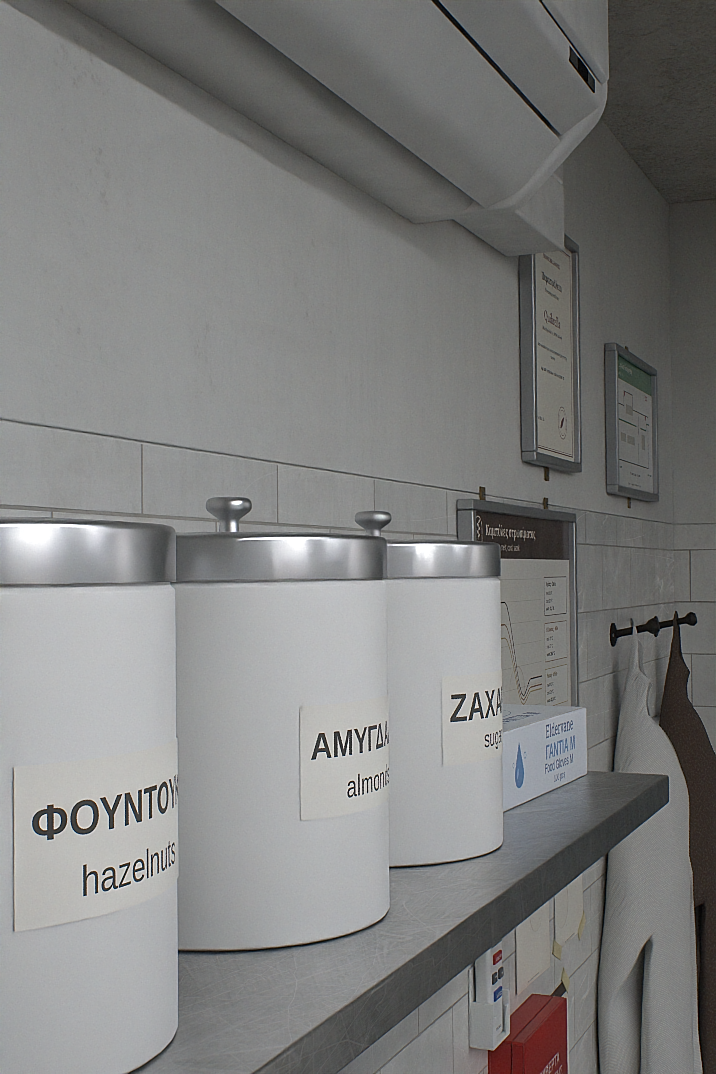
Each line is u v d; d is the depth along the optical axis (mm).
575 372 1917
